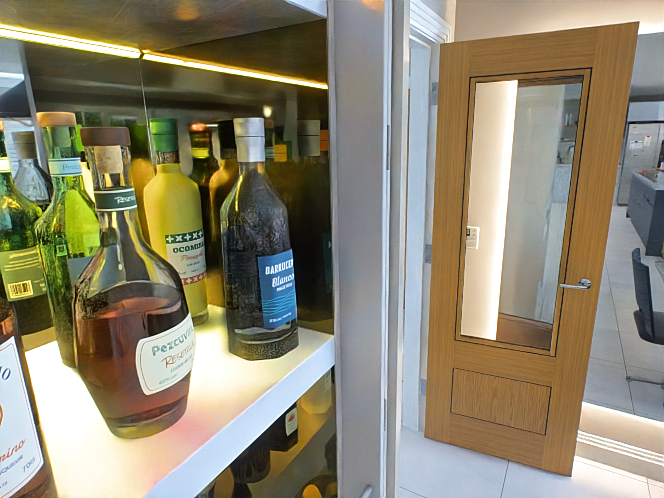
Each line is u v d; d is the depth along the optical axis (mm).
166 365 340
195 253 546
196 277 554
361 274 513
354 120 470
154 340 331
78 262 440
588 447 2139
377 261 497
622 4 1687
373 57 442
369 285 510
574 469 2094
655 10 1641
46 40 490
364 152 473
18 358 254
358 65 453
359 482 595
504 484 2016
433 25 1698
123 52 571
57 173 438
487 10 1934
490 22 1939
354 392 561
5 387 242
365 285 513
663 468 1985
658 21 1644
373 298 512
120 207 327
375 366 534
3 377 241
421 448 2261
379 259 495
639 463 2034
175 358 346
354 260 513
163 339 336
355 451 585
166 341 339
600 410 2085
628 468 2065
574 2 1764
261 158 452
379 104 451
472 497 1949
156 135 511
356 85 459
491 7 1923
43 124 423
